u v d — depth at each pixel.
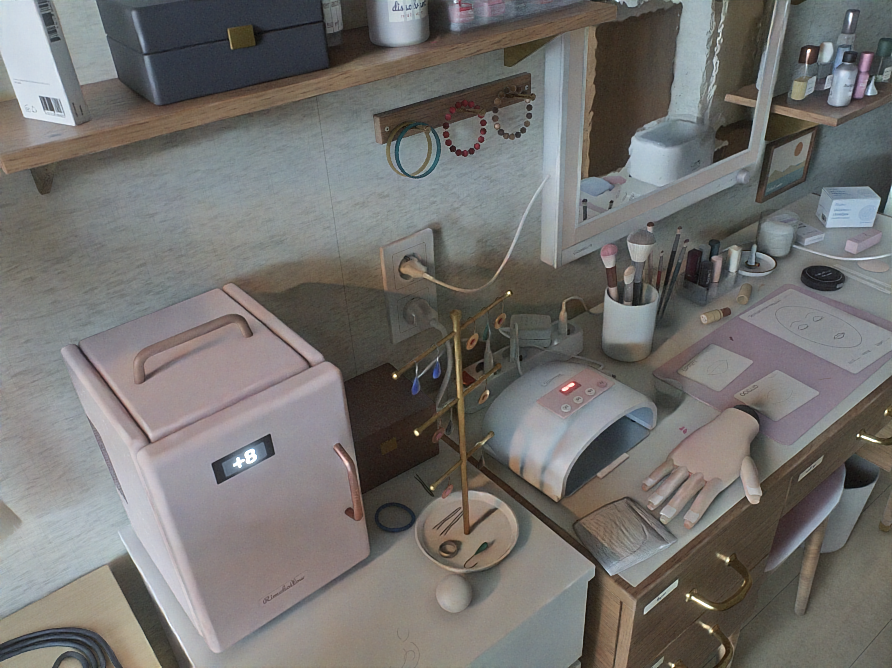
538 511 0.953
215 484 0.651
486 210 1.091
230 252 0.860
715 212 1.497
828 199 1.538
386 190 0.963
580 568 0.827
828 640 1.616
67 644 0.820
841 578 1.743
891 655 1.581
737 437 0.995
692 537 0.906
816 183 1.723
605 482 0.987
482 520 0.884
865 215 1.530
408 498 0.926
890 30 1.639
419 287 1.058
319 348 1.002
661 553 0.888
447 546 0.854
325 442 0.716
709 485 0.941
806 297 1.330
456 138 1.000
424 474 0.959
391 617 0.787
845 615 1.664
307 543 0.759
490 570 0.831
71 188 0.725
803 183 1.683
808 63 1.365
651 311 1.157
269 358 0.714
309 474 0.720
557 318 1.311
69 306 0.771
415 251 1.025
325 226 0.927
